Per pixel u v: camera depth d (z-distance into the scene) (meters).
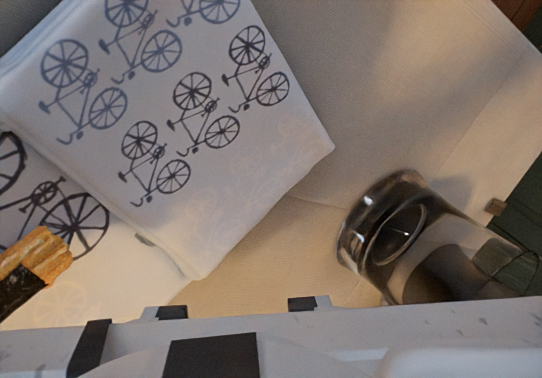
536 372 0.149
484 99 0.534
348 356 0.183
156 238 0.357
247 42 0.317
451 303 0.216
